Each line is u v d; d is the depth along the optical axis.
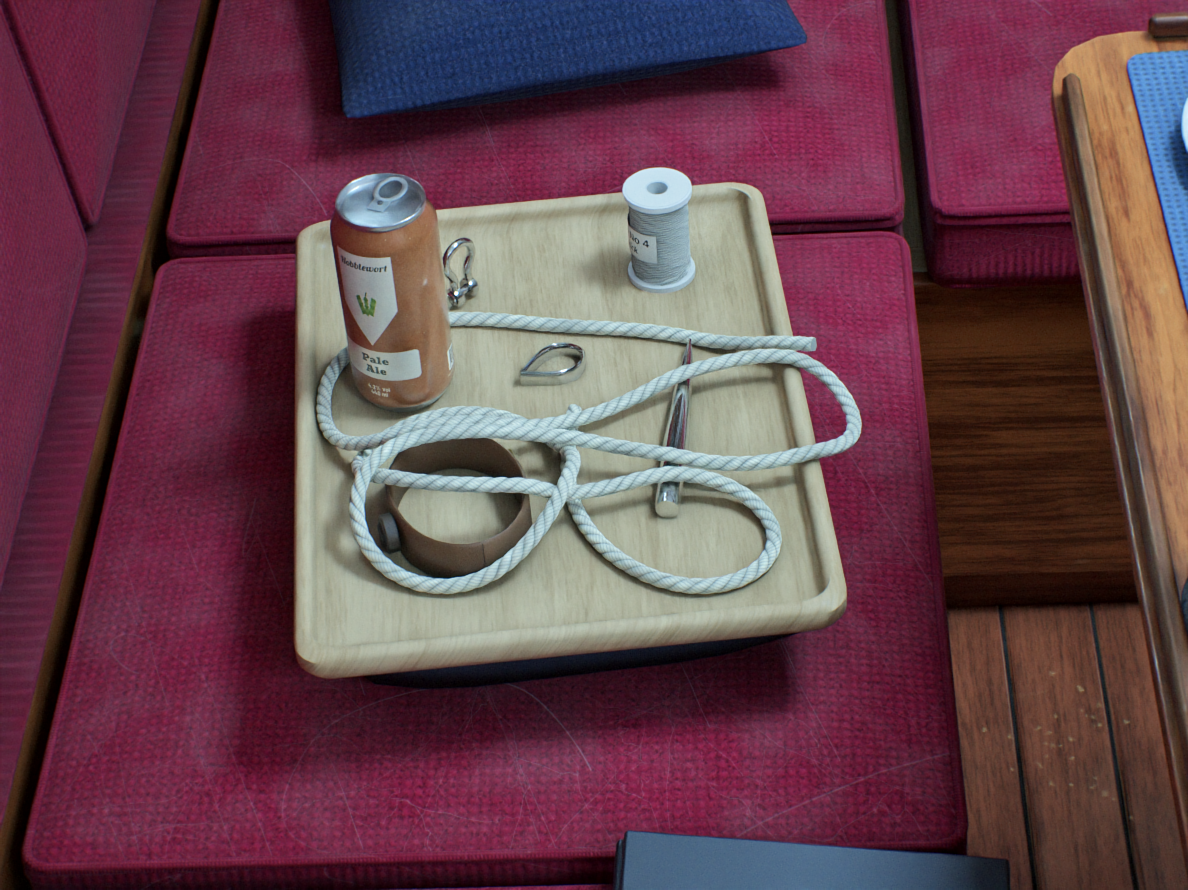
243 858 1.575
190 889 1.587
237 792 1.605
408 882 1.578
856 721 1.612
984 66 2.113
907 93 2.200
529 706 1.633
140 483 1.819
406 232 1.647
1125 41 1.607
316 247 1.868
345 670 1.566
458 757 1.610
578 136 2.068
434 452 1.682
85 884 1.585
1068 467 2.169
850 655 1.652
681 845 1.517
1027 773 2.154
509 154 2.060
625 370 1.757
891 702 1.626
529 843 1.569
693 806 1.577
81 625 1.726
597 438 1.667
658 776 1.592
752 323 1.786
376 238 1.644
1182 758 1.192
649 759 1.600
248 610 1.707
